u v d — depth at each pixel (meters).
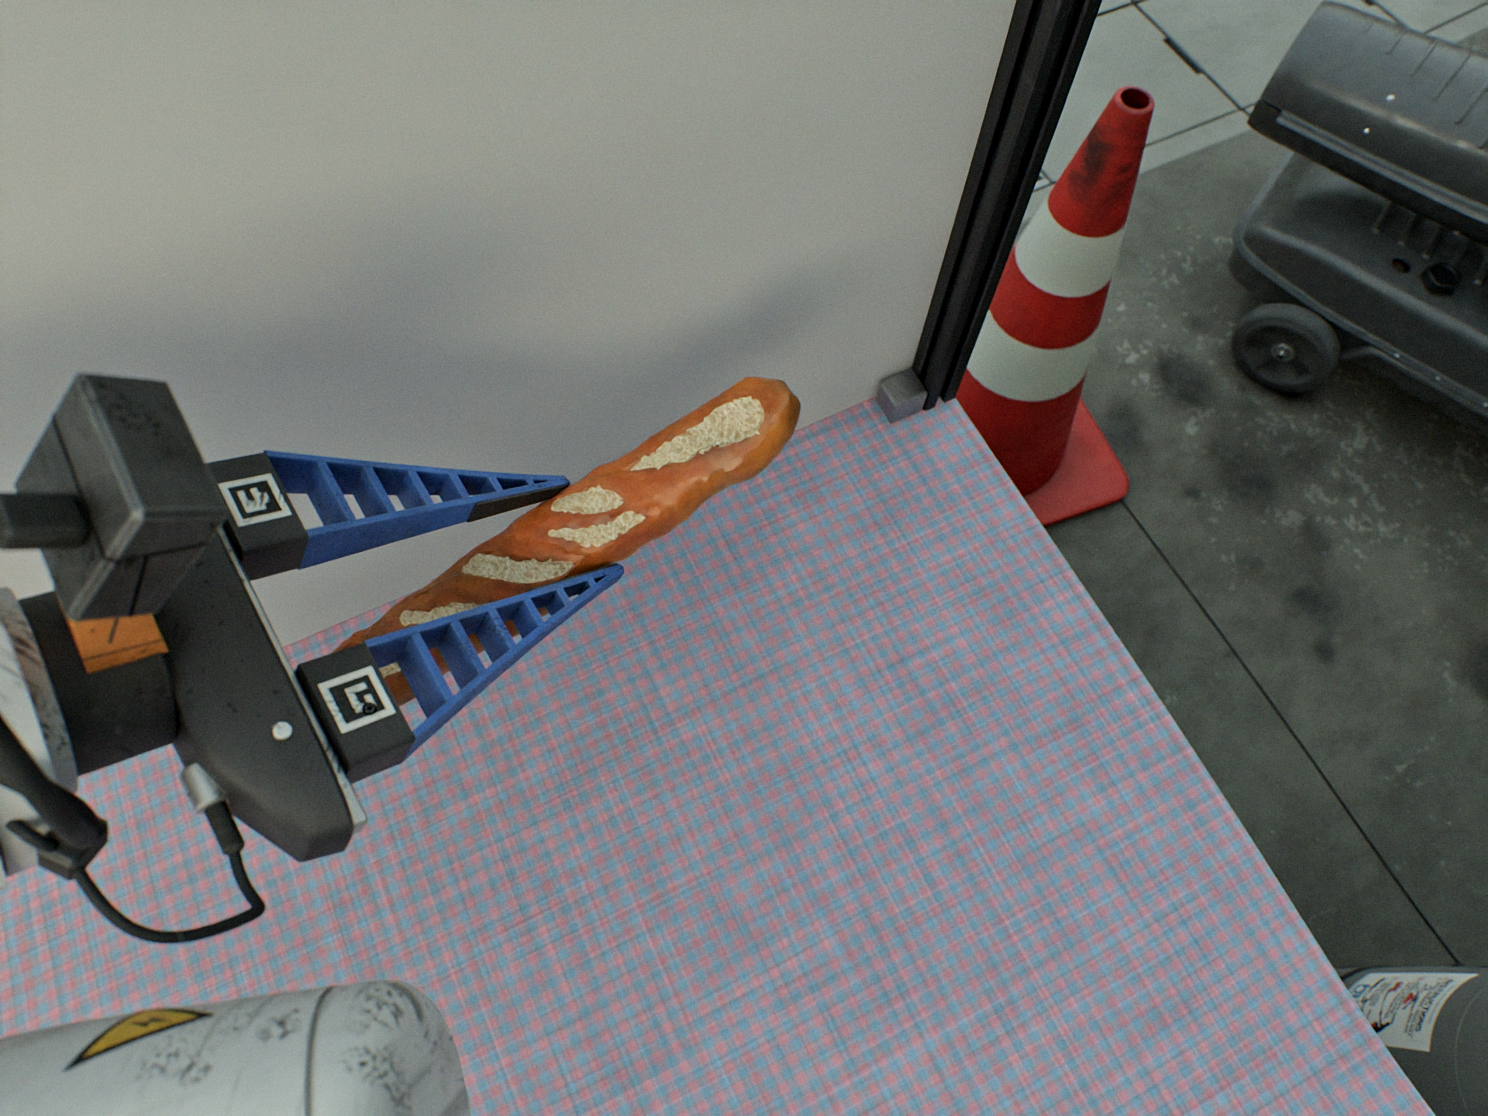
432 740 0.668
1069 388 1.380
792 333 0.644
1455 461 1.639
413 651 0.332
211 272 0.401
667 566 0.720
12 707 0.230
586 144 0.435
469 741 0.667
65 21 0.297
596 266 0.505
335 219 0.408
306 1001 0.234
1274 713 1.461
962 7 0.464
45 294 0.371
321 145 0.375
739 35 0.421
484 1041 0.592
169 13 0.307
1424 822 1.393
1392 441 1.654
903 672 0.687
